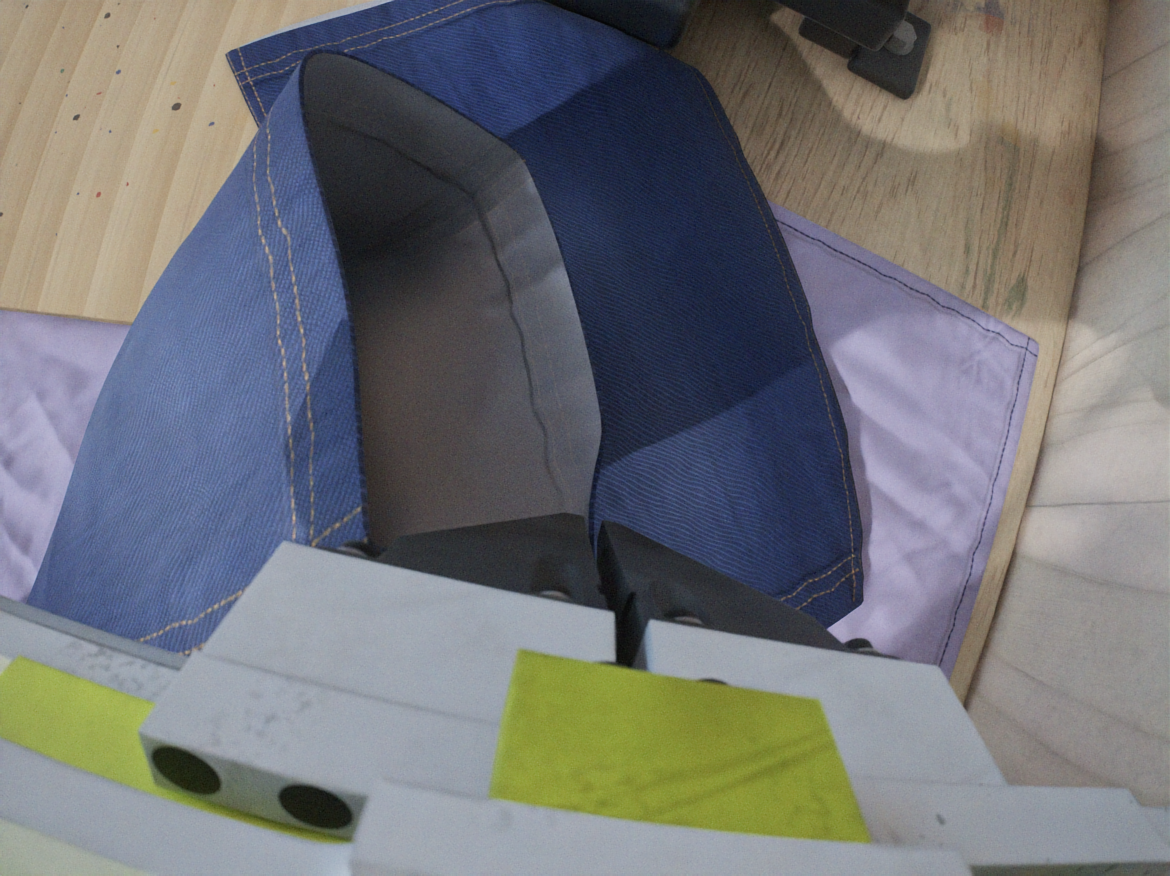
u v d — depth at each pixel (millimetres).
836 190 255
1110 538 205
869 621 234
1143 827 56
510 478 165
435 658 62
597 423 147
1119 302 240
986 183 266
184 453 126
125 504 134
